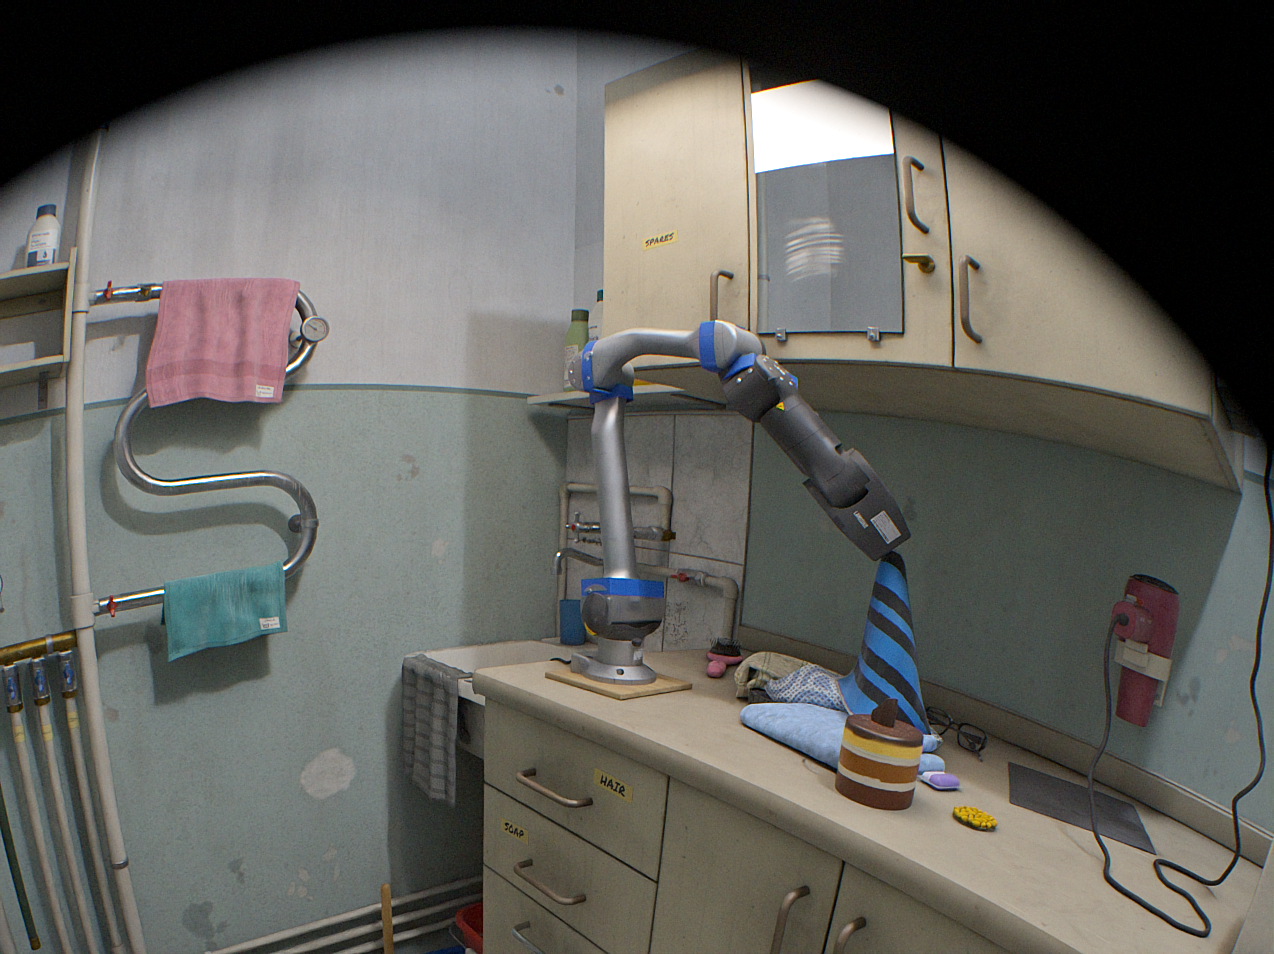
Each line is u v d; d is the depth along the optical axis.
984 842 0.677
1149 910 0.571
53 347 0.959
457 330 1.361
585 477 1.628
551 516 1.715
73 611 1.176
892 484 1.044
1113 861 0.665
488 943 1.388
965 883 0.601
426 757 1.606
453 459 1.519
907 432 0.978
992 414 0.746
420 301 1.284
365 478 1.440
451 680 1.438
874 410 0.968
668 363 0.905
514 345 1.443
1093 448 0.715
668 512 1.452
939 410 0.830
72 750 1.363
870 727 0.713
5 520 1.080
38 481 1.082
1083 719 0.910
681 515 1.441
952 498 0.965
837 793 0.760
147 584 1.304
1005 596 0.955
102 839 1.479
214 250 1.012
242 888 1.718
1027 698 0.982
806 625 1.299
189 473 1.241
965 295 0.504
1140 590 0.683
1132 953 0.507
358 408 1.352
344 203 1.075
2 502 1.060
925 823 0.707
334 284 1.176
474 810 1.984
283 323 1.101
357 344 1.275
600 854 1.054
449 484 1.544
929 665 1.115
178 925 1.664
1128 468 0.696
